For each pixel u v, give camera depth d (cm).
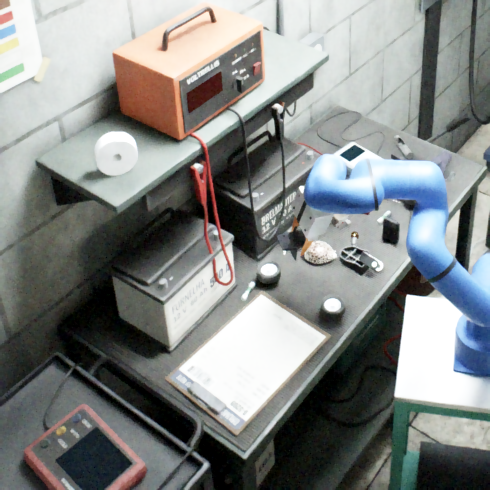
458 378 184.1
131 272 178.3
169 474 149.0
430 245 161.8
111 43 177.7
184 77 166.8
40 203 173.2
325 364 181.8
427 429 264.0
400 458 189.8
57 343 190.0
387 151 249.1
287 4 232.1
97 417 156.4
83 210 184.9
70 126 174.3
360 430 237.4
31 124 165.0
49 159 166.6
